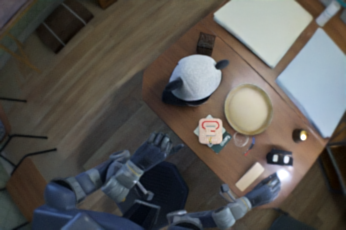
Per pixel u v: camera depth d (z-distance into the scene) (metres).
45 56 1.942
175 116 1.033
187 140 1.013
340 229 1.541
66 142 1.785
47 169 1.748
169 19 1.952
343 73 0.994
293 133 0.985
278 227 1.379
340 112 0.957
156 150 0.632
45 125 1.818
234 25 1.075
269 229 1.478
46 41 1.897
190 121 1.027
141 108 1.814
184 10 1.966
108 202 1.689
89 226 0.405
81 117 1.819
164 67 1.076
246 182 0.956
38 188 1.281
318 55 1.015
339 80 0.988
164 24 1.944
